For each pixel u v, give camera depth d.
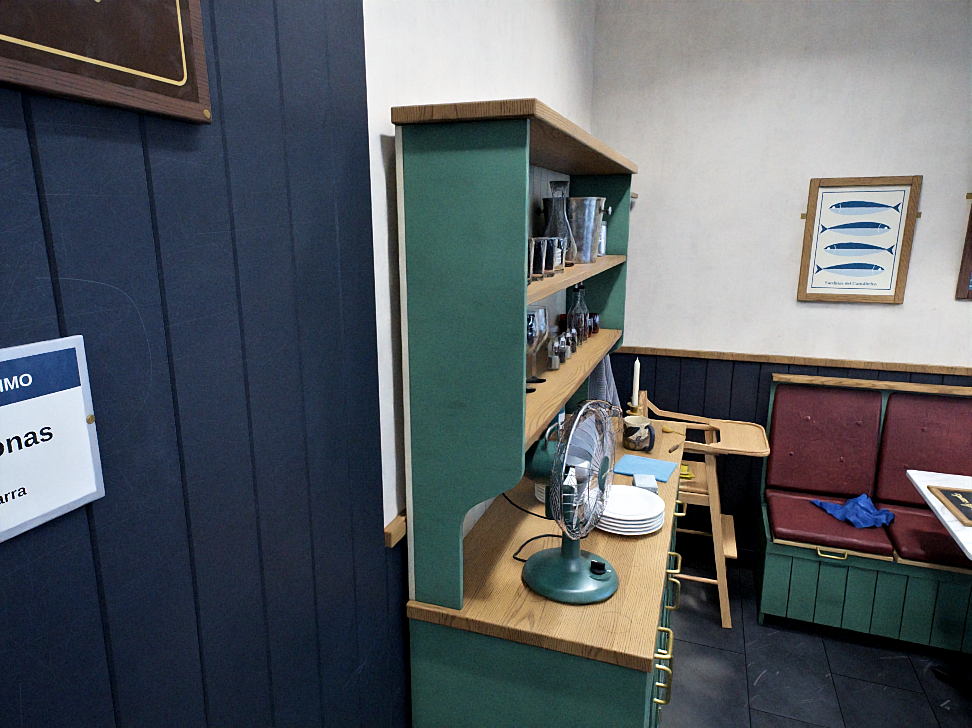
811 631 2.692
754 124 2.773
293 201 0.921
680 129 2.873
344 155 1.037
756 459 3.052
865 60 2.598
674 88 2.847
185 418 0.759
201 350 0.775
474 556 1.537
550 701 1.297
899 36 2.547
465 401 1.220
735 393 3.020
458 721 1.387
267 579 0.930
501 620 1.294
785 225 2.814
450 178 1.137
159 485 0.731
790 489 2.996
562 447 1.354
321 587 1.067
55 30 0.563
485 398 1.204
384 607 1.295
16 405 0.569
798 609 2.651
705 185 2.886
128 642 0.709
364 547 1.197
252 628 0.907
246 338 0.848
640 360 3.136
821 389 2.857
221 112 0.782
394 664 1.361
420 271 1.194
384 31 1.152
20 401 0.572
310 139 0.949
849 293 2.775
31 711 0.613
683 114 2.856
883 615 2.545
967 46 2.486
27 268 0.575
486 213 1.128
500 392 1.192
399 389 1.311
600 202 1.943
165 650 0.760
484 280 1.156
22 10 0.537
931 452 2.741
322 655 1.087
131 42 0.633
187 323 0.751
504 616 1.307
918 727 2.209
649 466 2.076
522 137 1.079
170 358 0.734
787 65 2.689
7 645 0.586
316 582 1.052
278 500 0.939
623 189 2.399
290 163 0.909
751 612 2.826
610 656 1.213
